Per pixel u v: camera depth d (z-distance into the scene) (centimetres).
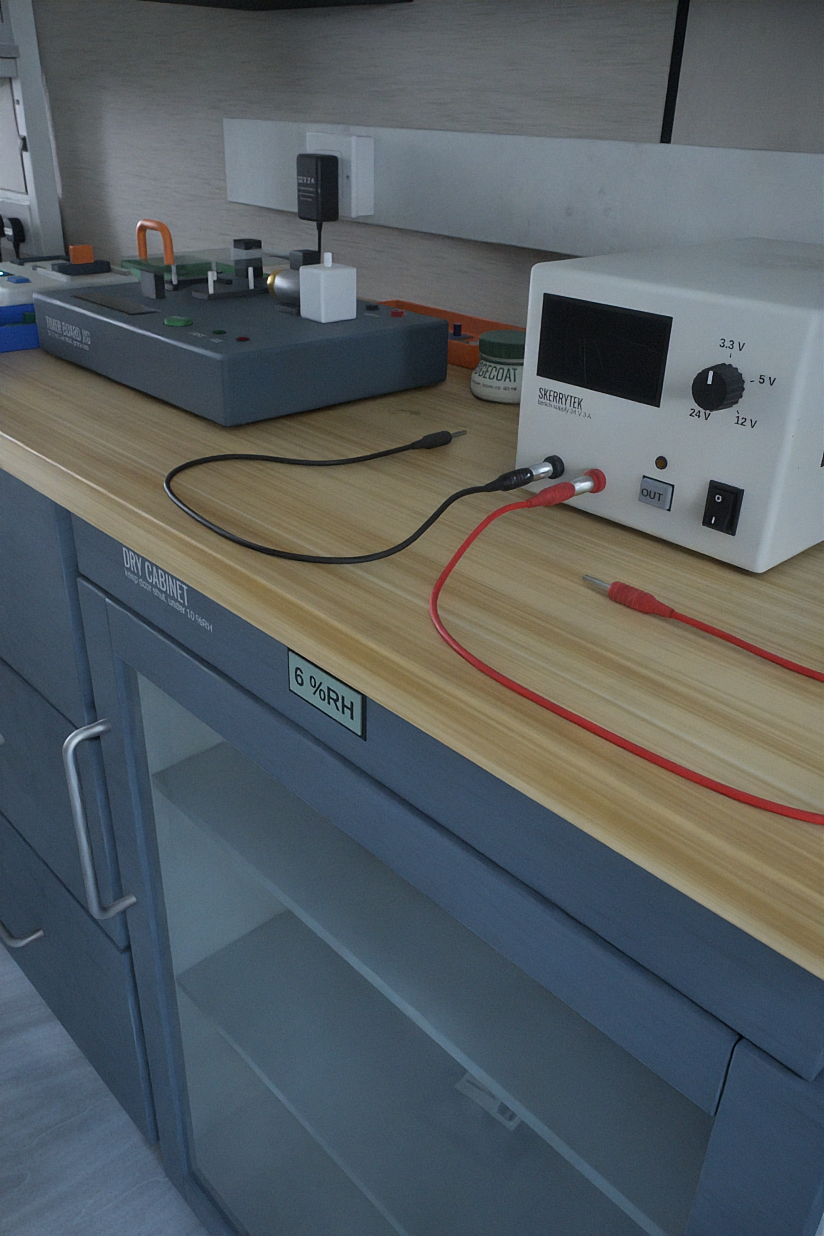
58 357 88.2
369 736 50.5
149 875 81.9
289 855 75.4
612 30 86.2
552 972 44.6
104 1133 119.2
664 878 34.9
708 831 32.9
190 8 127.5
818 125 76.2
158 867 82.2
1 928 111.9
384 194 109.8
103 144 153.1
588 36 88.0
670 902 38.4
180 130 137.3
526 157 94.6
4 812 108.1
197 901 93.8
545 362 55.6
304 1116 82.5
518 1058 60.0
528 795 39.0
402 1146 80.3
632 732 38.0
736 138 81.1
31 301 100.6
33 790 97.1
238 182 128.4
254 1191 102.4
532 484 59.3
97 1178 114.2
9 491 76.6
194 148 136.2
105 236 161.4
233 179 129.0
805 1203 37.4
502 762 39.5
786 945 31.8
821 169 75.3
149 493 59.1
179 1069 93.7
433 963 66.4
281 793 82.1
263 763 59.2
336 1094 84.4
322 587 48.4
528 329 55.9
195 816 79.5
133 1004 95.9
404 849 50.6
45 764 91.6
